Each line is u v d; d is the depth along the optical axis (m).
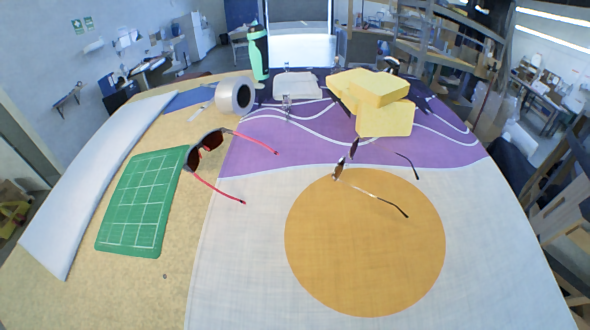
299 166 0.394
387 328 0.185
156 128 0.530
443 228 0.281
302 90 0.596
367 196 0.340
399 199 0.332
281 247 0.280
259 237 0.291
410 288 0.221
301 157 0.411
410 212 0.311
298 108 0.551
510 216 0.269
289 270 0.255
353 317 0.203
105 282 0.194
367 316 0.201
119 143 0.459
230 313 0.206
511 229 0.247
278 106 0.563
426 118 0.529
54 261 0.166
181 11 3.928
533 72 3.638
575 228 0.194
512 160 0.963
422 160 0.400
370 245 0.276
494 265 0.208
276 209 0.327
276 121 0.507
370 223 0.303
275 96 0.575
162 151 0.440
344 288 0.233
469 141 0.456
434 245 0.262
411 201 0.327
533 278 0.158
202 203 0.335
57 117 1.066
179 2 3.659
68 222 0.242
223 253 0.270
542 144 2.026
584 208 0.171
